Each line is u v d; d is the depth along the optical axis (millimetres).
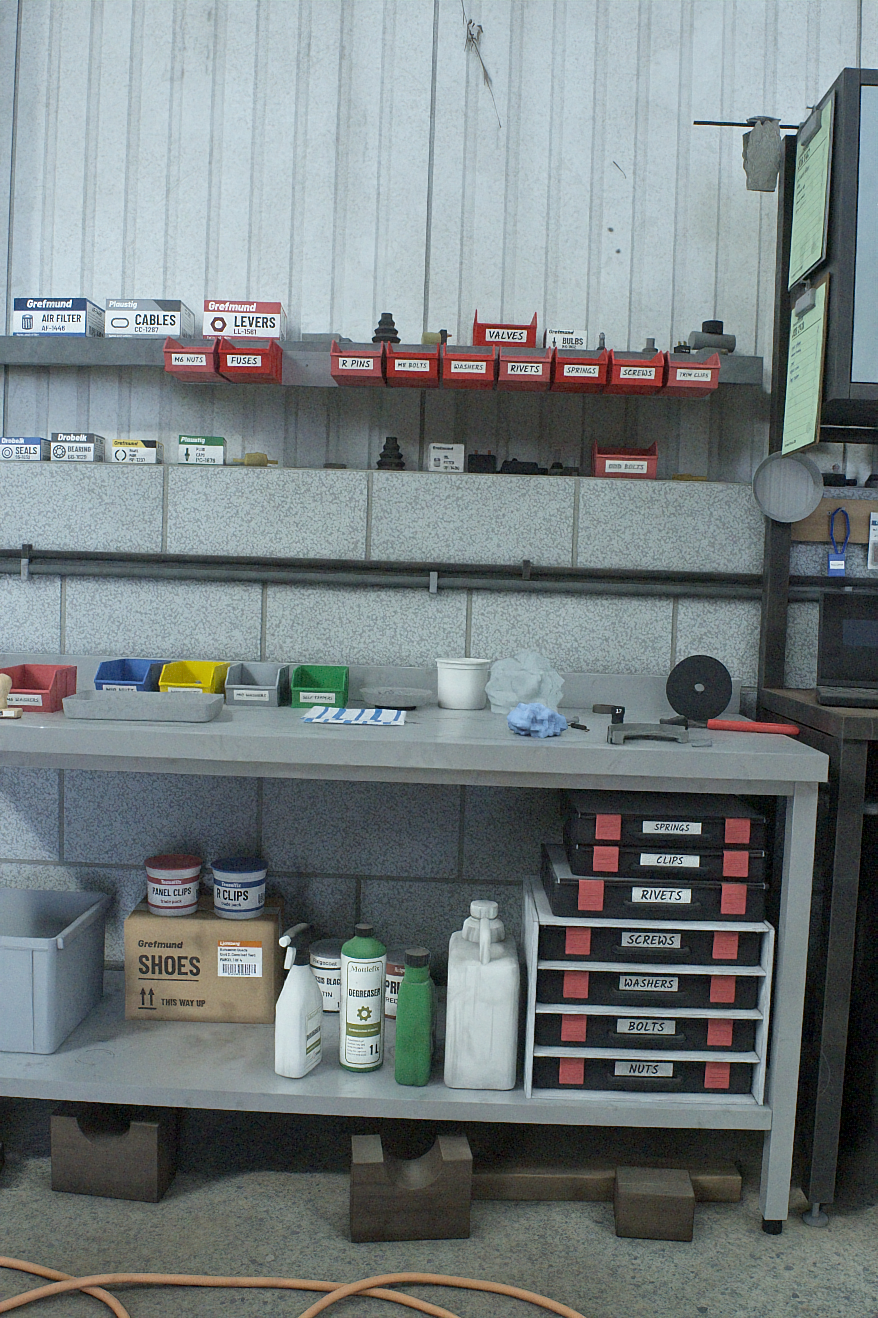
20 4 2495
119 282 2525
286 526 2355
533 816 2384
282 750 1752
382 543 2354
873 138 1921
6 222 2520
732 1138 2161
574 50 2475
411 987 1852
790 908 1784
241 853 2399
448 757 1748
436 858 2393
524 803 2382
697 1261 1744
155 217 2514
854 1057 1984
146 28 2488
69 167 2510
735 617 2350
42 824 2403
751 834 1837
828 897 1828
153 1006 2098
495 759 1747
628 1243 1792
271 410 2537
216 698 2030
